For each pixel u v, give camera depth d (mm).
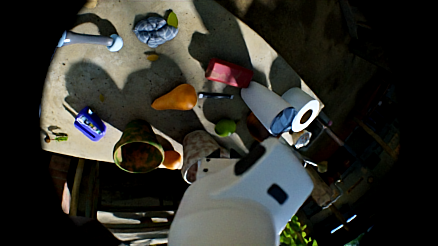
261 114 367
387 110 3662
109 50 245
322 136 3102
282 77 498
